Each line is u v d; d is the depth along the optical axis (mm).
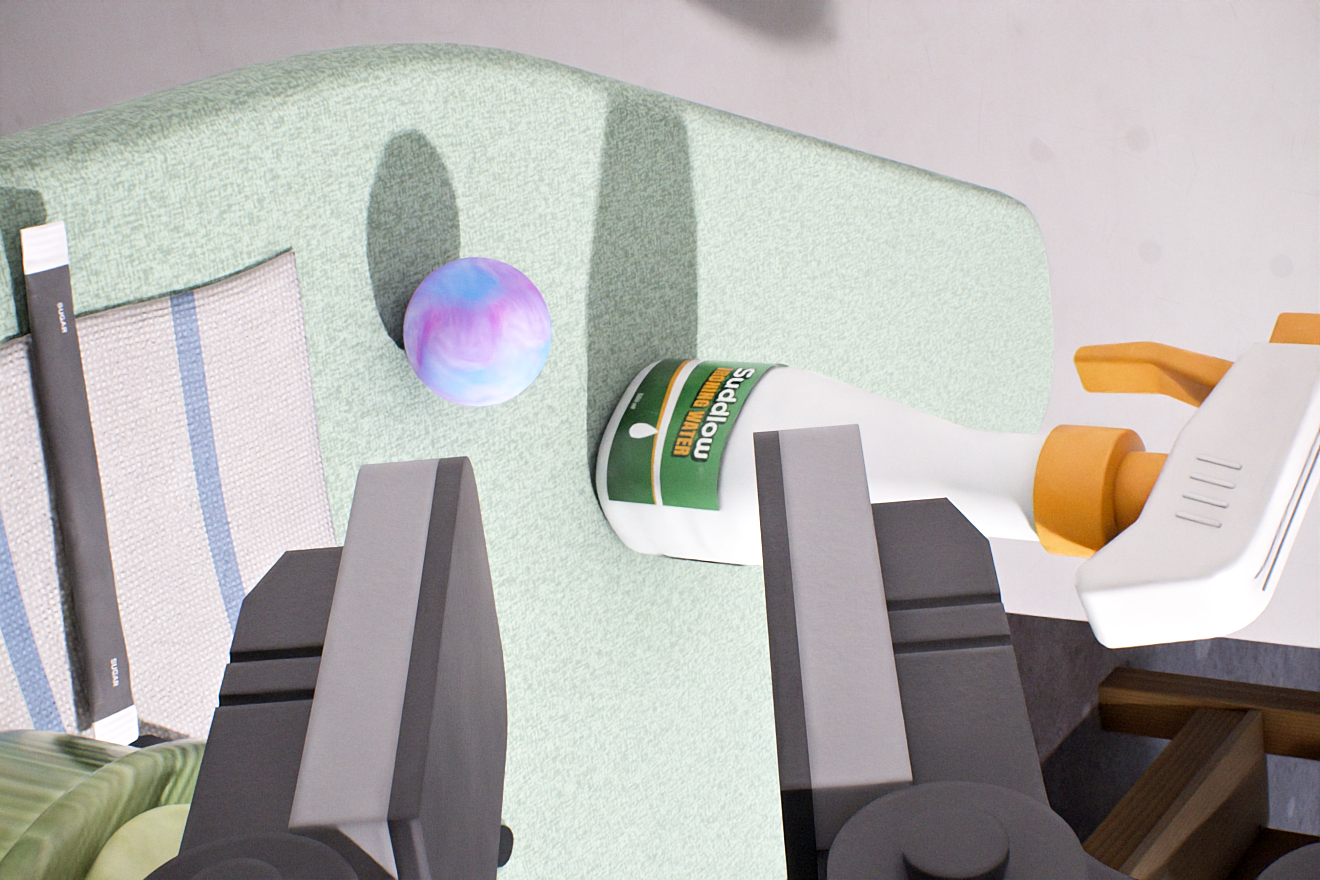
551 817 635
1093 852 2838
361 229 554
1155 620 553
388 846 117
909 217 791
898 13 974
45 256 465
